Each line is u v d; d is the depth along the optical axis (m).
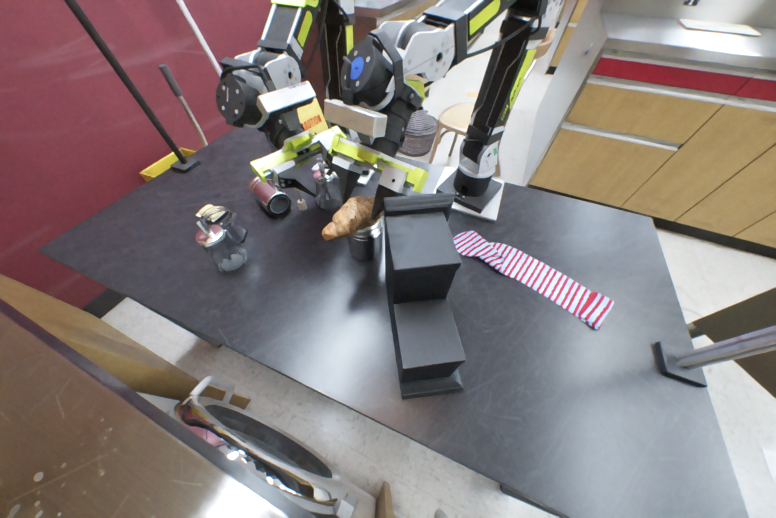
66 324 0.683
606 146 1.441
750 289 1.410
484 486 0.894
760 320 0.703
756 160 1.233
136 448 0.226
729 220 1.455
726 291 1.399
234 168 0.787
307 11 0.428
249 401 1.035
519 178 2.000
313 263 0.573
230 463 0.238
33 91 0.854
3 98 0.808
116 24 0.971
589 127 1.422
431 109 2.726
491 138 0.547
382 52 0.314
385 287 0.538
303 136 0.445
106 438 0.230
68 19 0.868
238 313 0.497
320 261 0.577
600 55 1.193
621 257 0.598
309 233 0.628
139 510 0.202
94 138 1.021
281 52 0.453
